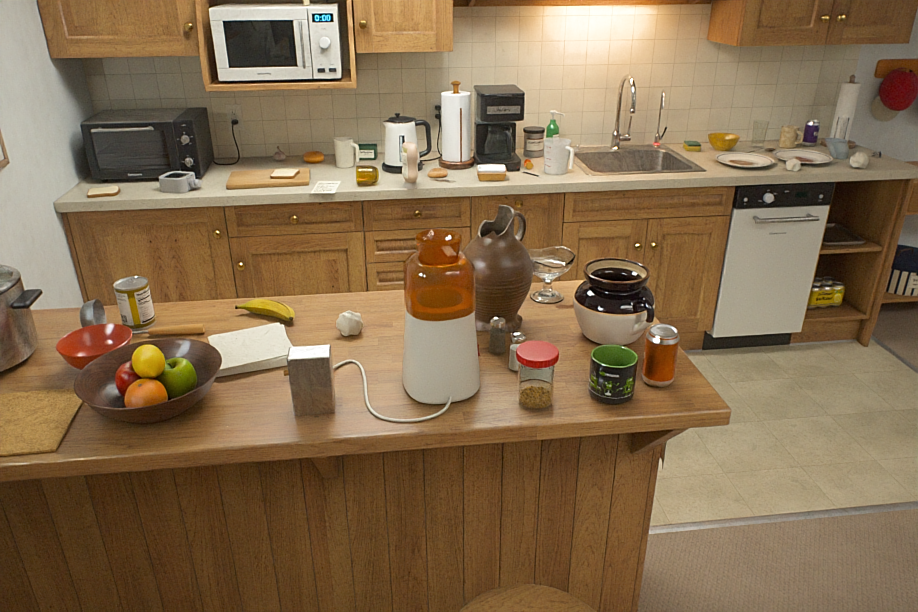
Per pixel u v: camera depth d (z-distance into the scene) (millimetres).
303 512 1685
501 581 1861
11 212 2426
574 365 1561
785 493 2586
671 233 3163
